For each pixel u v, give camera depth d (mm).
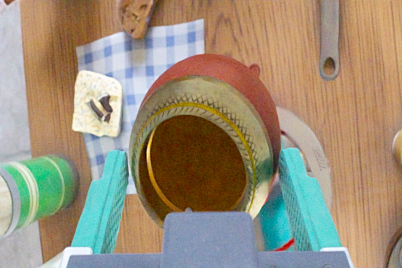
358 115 547
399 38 532
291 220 201
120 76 614
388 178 542
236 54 577
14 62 1435
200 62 229
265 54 569
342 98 550
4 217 450
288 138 472
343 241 557
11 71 1439
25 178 502
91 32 621
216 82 212
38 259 1445
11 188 467
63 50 632
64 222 643
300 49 559
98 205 187
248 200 209
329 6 537
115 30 613
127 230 622
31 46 643
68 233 643
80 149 633
